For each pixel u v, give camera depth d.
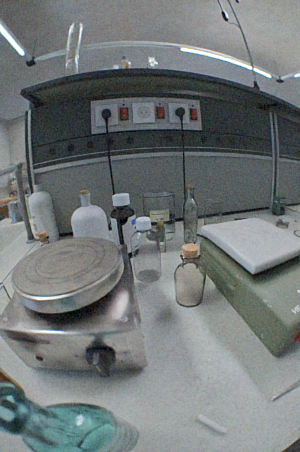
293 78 1.830
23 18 0.434
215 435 0.072
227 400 0.114
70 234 0.661
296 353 0.141
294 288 0.179
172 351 0.199
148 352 0.200
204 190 0.729
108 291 0.178
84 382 0.145
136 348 0.153
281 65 1.582
